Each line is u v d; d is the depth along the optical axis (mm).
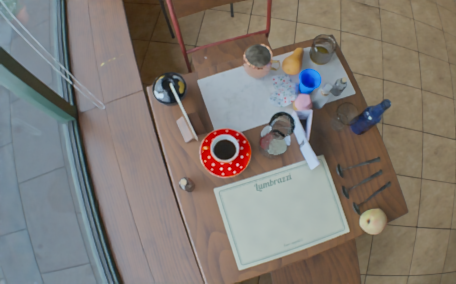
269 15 1336
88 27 1241
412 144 1745
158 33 1937
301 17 1964
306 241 906
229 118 1004
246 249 902
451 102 1817
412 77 1859
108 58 1198
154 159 1094
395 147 1742
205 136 993
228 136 917
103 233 1015
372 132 993
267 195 942
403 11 2000
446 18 2007
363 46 1912
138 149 1103
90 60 1198
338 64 1052
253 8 1982
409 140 1752
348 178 956
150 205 1054
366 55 1895
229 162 914
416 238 1601
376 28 1951
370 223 852
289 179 953
